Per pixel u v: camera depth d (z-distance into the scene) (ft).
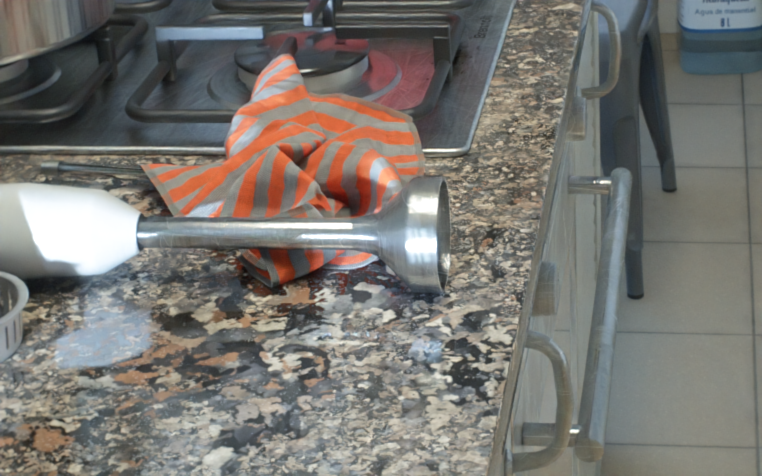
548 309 4.263
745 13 12.183
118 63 4.286
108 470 2.712
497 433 2.769
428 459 2.691
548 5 4.650
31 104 4.150
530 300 3.270
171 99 4.119
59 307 3.225
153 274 3.328
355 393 2.885
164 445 2.770
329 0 4.427
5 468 2.731
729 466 7.895
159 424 2.829
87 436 2.807
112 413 2.869
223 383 2.939
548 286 4.242
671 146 10.435
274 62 3.840
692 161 11.039
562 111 3.966
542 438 4.242
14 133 3.985
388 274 3.270
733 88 12.146
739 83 12.228
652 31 9.799
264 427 2.804
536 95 4.056
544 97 4.042
